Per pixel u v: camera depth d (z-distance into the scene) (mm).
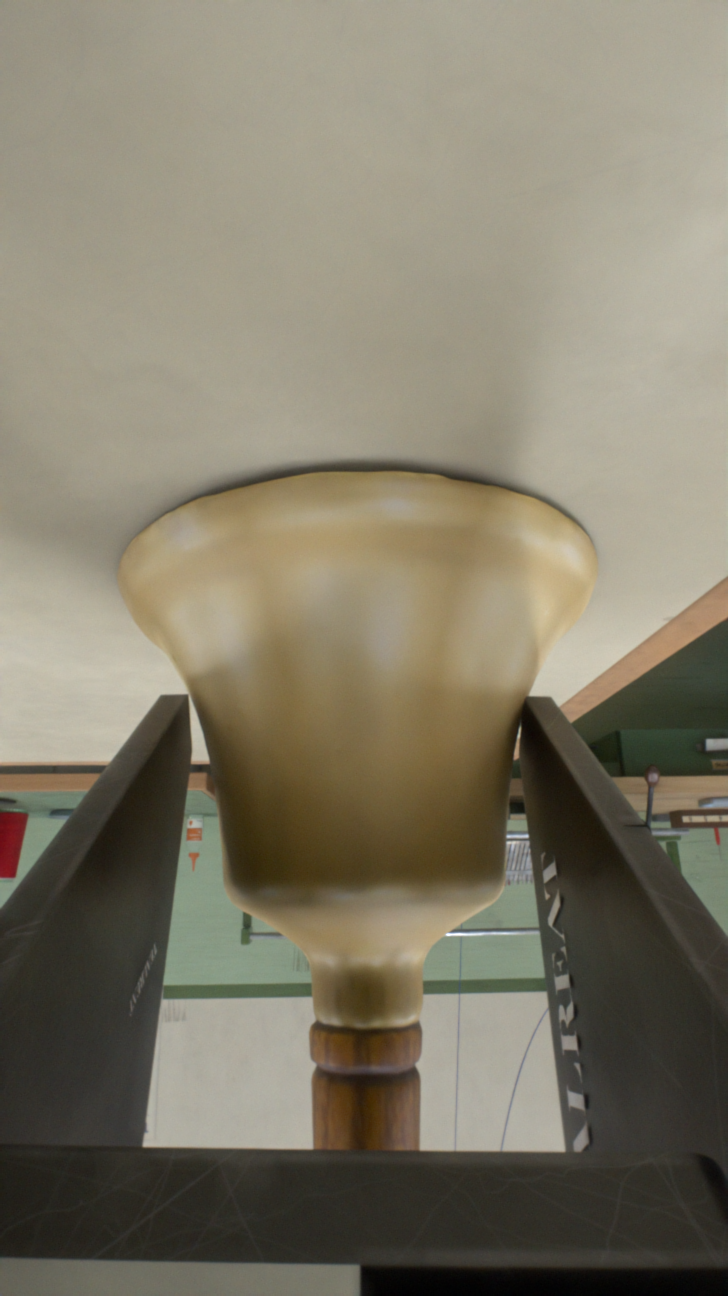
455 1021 1894
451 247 61
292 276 64
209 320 68
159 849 99
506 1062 1867
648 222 59
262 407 81
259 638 100
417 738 98
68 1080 67
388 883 94
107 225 58
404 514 92
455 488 93
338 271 63
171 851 105
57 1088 65
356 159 53
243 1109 1814
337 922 98
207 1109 1812
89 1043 73
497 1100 1838
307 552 94
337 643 97
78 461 91
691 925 61
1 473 93
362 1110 98
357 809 96
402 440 88
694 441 88
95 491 98
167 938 103
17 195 55
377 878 94
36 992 60
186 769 115
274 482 92
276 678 100
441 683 99
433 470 94
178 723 109
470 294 66
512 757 113
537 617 108
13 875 1750
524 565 101
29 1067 59
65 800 1619
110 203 56
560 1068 93
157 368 75
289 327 69
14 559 117
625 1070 71
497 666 105
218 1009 1886
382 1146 97
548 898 99
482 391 79
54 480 95
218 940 1939
